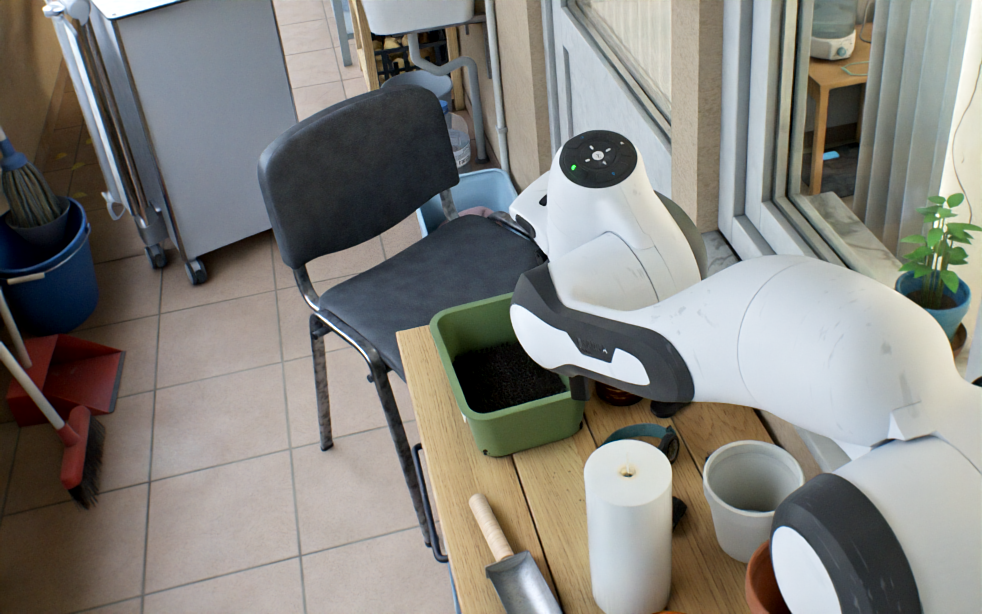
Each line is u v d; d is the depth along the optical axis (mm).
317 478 2570
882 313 641
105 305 3202
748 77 1536
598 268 927
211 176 3145
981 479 594
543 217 1079
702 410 1591
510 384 1635
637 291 925
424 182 2570
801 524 594
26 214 3098
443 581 2300
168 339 3049
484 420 1465
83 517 2515
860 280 683
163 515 2505
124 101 3132
